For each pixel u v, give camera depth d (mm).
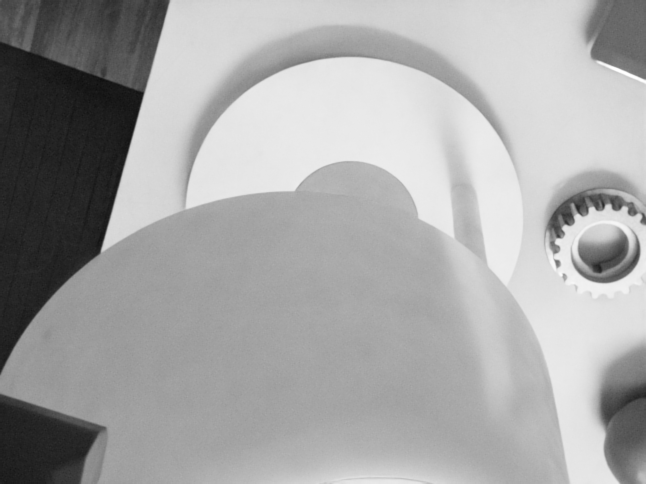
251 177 558
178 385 253
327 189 556
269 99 541
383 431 234
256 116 545
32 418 63
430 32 536
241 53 551
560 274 577
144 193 587
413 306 280
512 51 535
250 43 548
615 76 534
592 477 625
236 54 551
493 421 255
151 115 569
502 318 313
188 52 554
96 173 1566
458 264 317
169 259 294
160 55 556
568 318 588
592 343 592
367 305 273
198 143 572
